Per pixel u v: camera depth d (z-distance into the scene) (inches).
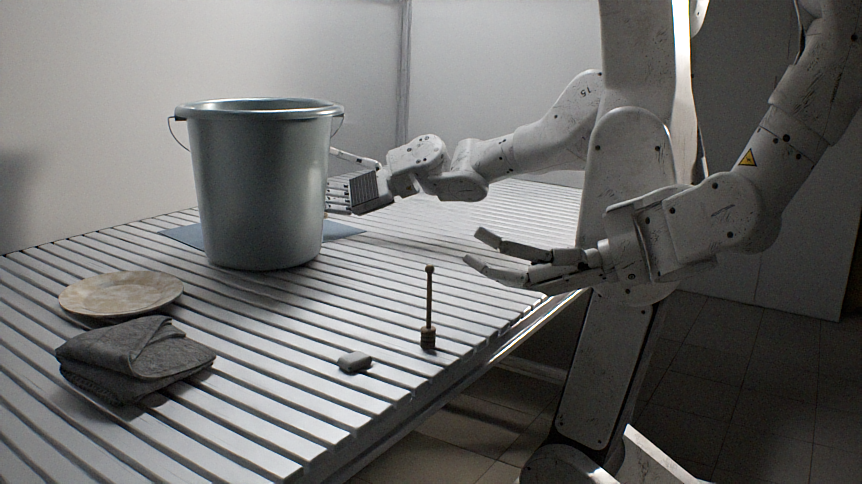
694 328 116.19
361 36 75.84
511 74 76.35
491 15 75.88
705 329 115.81
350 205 51.02
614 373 38.19
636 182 32.93
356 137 78.73
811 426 82.81
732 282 128.70
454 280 43.63
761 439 80.31
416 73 83.05
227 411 26.76
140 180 54.38
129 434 24.43
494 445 79.64
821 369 99.74
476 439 80.84
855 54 22.29
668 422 85.06
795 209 118.91
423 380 30.31
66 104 46.93
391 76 82.29
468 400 90.13
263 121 39.57
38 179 46.09
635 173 32.85
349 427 26.30
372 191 50.84
